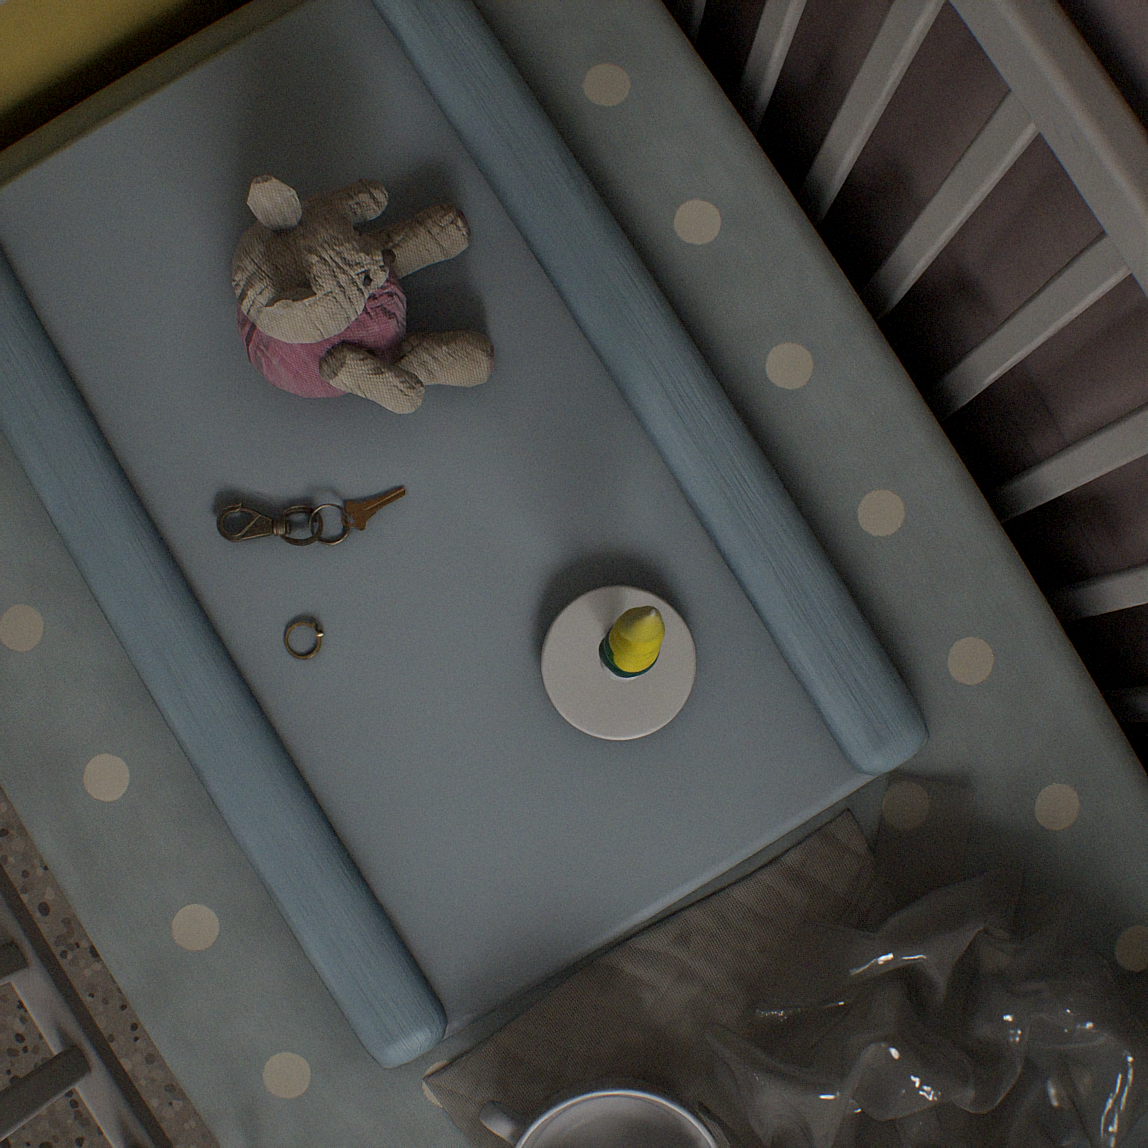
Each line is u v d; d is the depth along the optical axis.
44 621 1.083
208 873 1.073
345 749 1.062
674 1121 1.035
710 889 1.076
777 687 1.068
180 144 1.089
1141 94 0.770
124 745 1.078
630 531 1.074
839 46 1.084
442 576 1.070
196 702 1.041
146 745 1.078
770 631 1.065
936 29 0.936
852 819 1.079
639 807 1.062
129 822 1.075
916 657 1.088
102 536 1.048
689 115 1.112
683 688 1.051
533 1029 1.067
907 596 1.091
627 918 1.057
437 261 1.070
